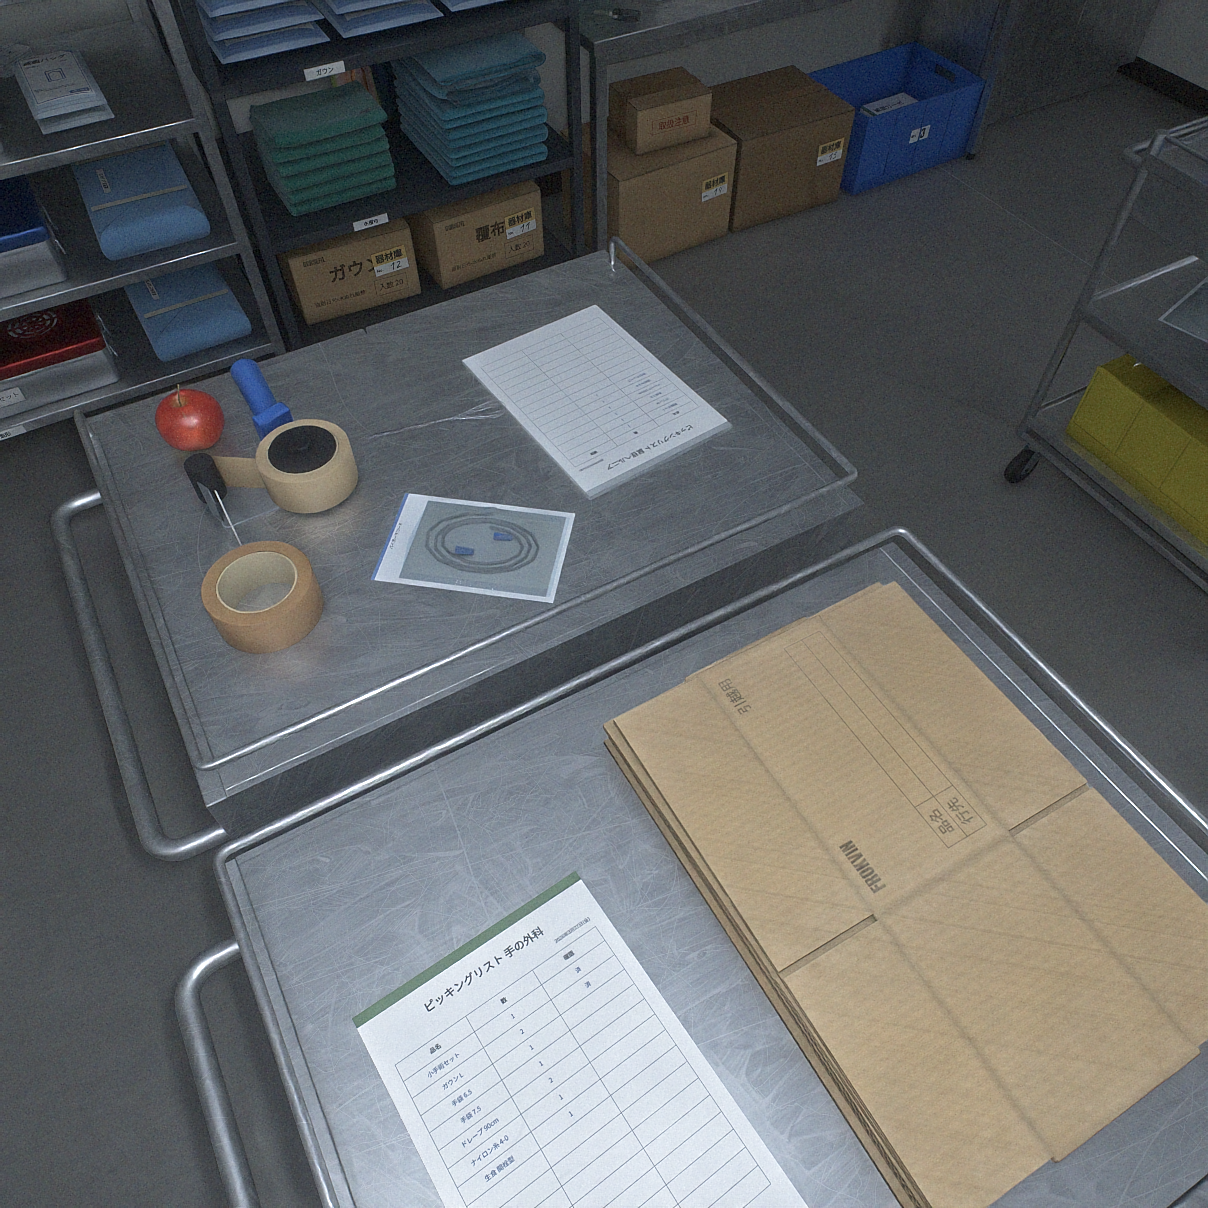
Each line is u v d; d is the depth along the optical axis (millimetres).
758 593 952
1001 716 857
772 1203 670
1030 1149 651
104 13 2395
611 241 1348
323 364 1243
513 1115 704
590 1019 744
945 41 3494
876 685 878
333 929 795
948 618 987
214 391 1211
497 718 866
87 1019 1718
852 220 3291
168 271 2308
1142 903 753
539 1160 687
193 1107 1630
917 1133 657
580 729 909
